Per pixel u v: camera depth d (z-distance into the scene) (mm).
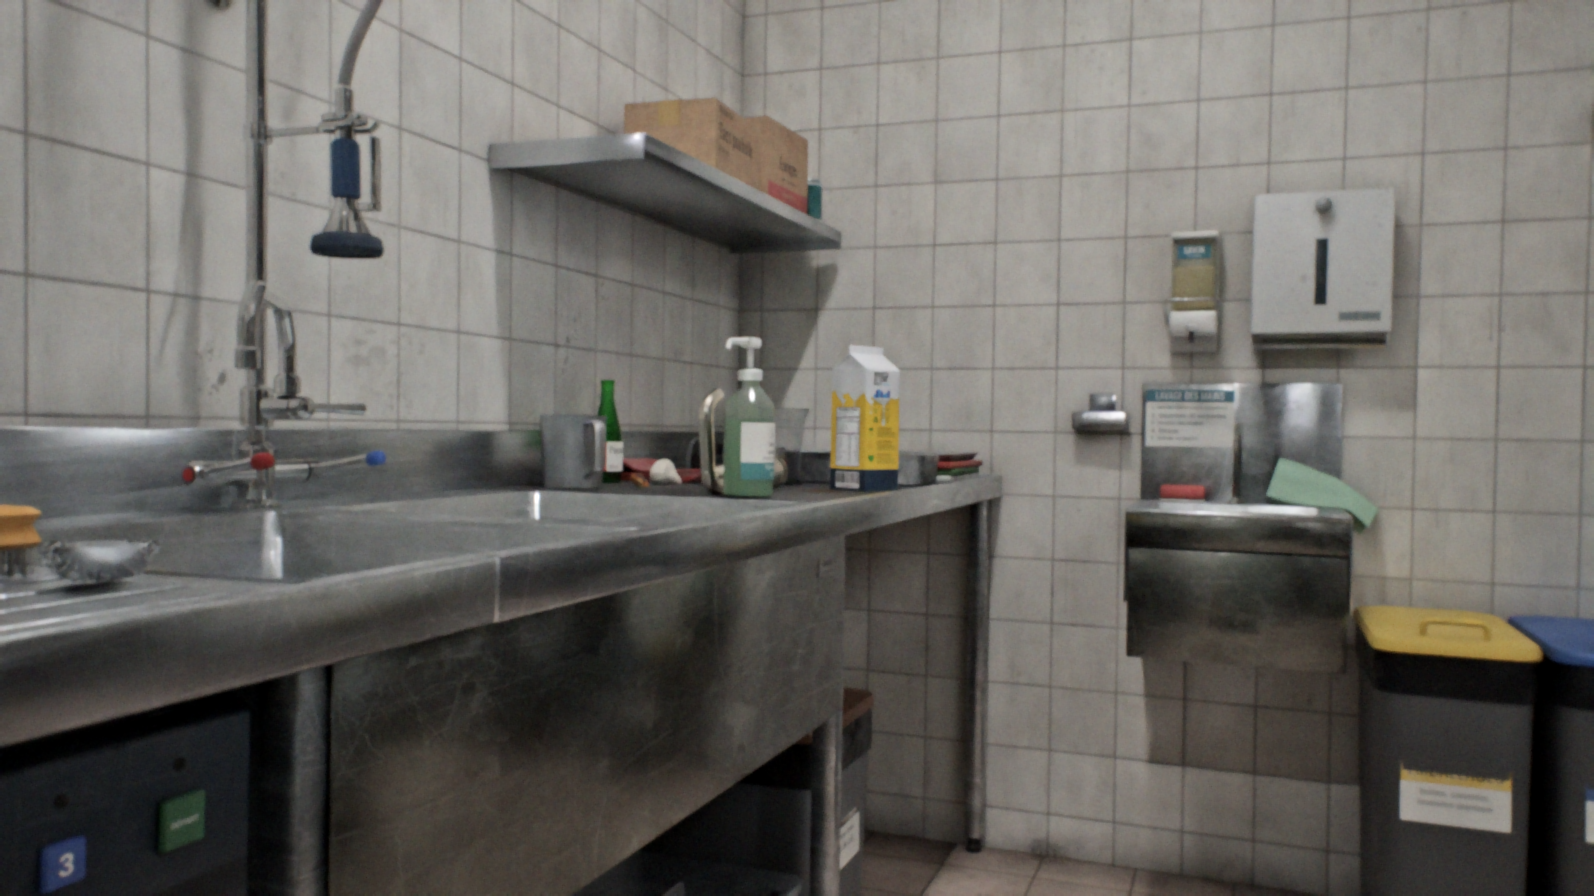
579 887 1128
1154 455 2793
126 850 690
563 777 1096
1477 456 2579
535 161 2078
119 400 1437
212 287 1559
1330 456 2665
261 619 725
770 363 3132
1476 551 2582
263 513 1470
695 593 1351
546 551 1017
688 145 2399
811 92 3085
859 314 3047
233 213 1589
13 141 1312
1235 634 2386
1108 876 2778
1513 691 2117
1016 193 2908
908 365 3005
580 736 1123
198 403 1543
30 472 1320
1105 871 2808
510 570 967
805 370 3099
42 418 1348
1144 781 2821
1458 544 2593
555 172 2205
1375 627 2304
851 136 3049
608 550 1115
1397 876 2196
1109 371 2837
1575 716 2096
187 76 1519
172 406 1506
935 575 2987
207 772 741
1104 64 2834
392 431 1866
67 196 1371
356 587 801
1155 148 2796
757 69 3135
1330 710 2684
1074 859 2879
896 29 3006
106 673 628
